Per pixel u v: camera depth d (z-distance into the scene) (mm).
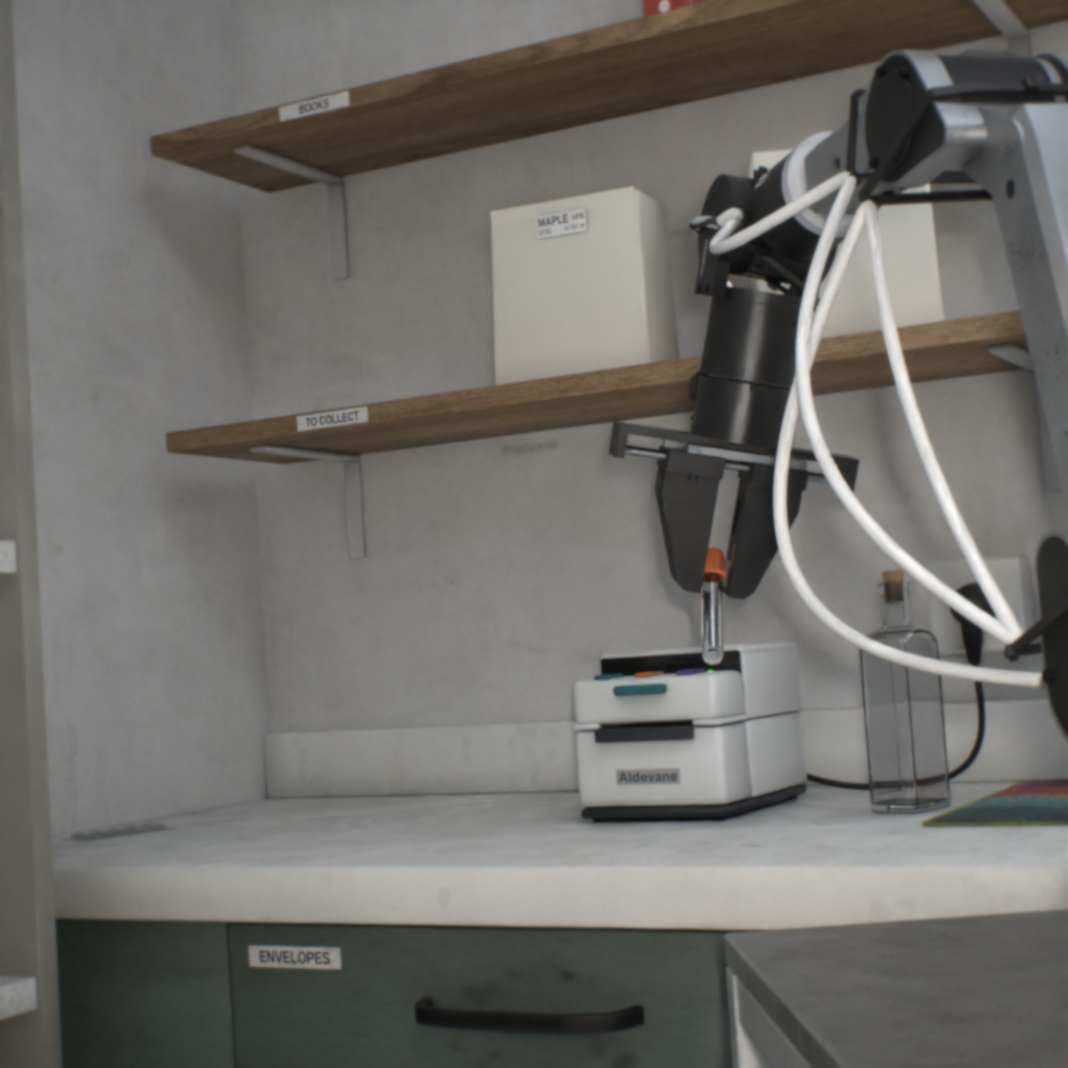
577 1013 1189
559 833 1384
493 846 1322
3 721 1261
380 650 1908
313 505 1953
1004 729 1583
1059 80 828
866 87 1674
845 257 859
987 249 1617
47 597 1688
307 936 1291
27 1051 1242
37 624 1266
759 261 1061
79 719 1712
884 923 904
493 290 1686
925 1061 612
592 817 1448
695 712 1407
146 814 1784
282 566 1970
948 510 772
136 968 1364
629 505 1776
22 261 1284
